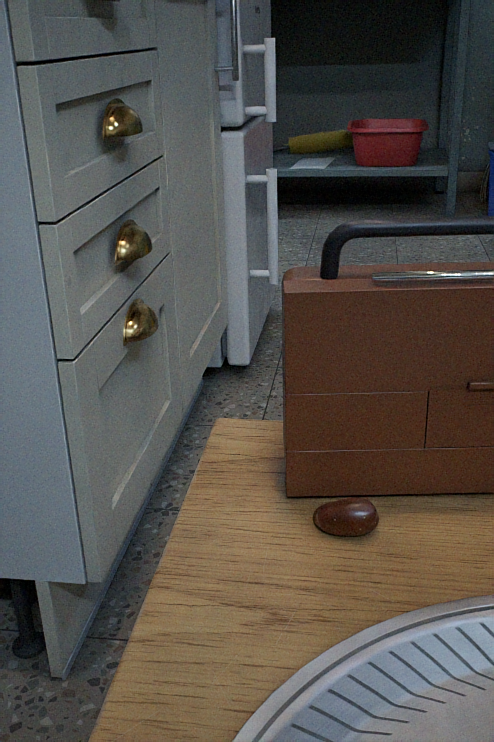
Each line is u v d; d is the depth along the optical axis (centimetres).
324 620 35.6
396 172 304.7
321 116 358.5
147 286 103.8
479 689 31.3
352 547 40.5
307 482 44.1
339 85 352.1
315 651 33.9
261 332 203.0
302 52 348.8
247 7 153.2
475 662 32.3
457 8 332.9
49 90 70.1
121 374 96.4
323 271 41.6
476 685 31.5
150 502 131.6
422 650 32.0
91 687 94.9
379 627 32.4
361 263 258.6
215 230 152.2
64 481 84.0
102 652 100.2
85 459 82.7
